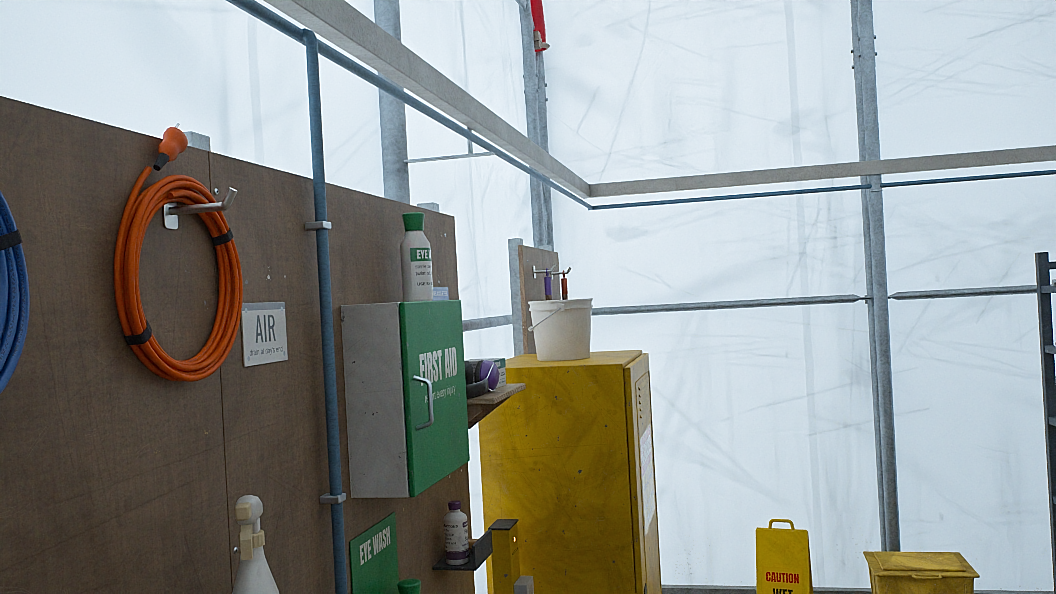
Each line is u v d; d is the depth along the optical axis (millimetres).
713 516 5321
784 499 5221
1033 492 4924
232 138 2087
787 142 5199
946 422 5020
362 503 1815
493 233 4370
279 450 1499
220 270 1335
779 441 5224
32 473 972
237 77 2125
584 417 2646
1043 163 4903
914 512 5061
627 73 5405
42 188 1009
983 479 4980
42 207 1008
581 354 2895
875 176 4780
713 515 5321
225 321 1322
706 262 5309
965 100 4984
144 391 1164
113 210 1125
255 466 1421
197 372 1238
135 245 1114
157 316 1199
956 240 5000
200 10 1982
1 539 927
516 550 2612
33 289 988
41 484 984
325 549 1644
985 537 4980
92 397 1069
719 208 5291
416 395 1769
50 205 1020
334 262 1748
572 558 2658
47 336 1004
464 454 2058
